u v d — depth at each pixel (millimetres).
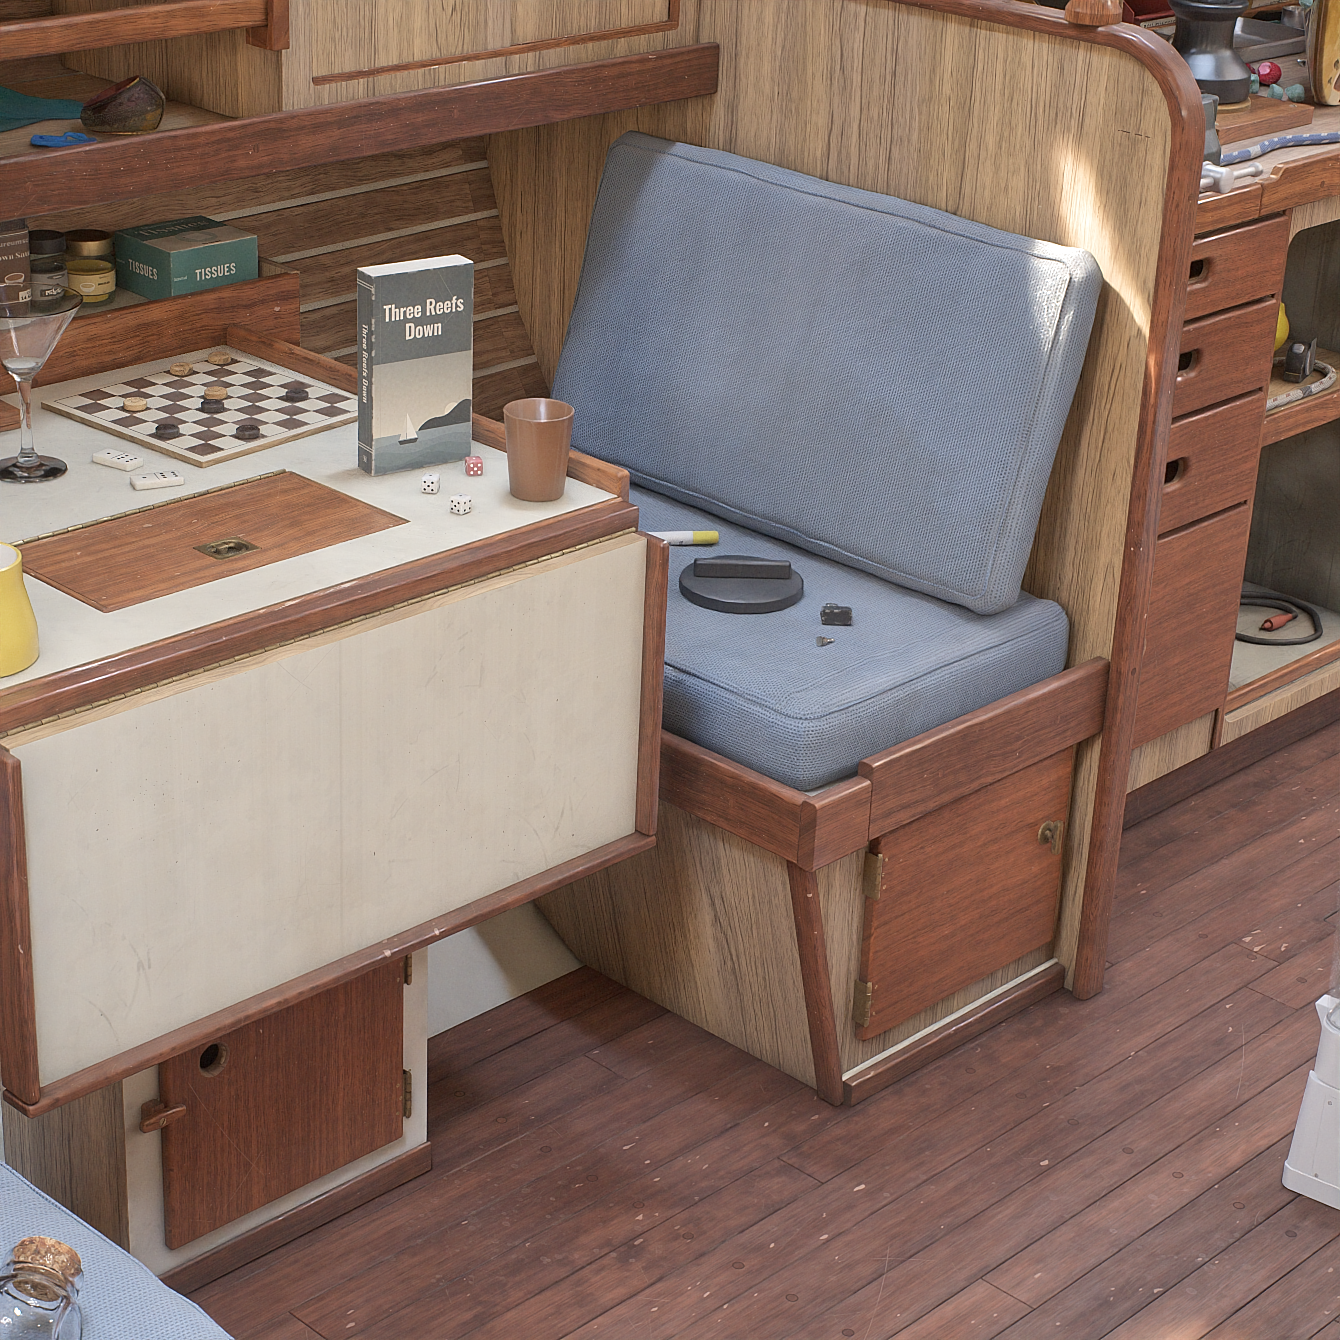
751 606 2997
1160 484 3009
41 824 2210
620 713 2692
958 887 3039
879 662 2907
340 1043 2703
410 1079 2790
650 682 2691
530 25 3103
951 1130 2986
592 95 3135
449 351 2693
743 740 2854
